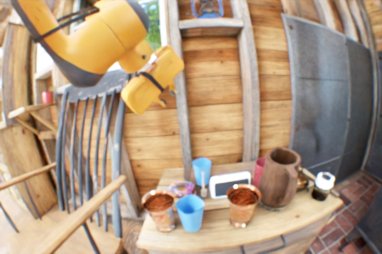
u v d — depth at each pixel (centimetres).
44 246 9.2
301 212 28.4
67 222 18.2
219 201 43.2
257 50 73.3
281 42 70.6
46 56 66.0
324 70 55.7
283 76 75.3
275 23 68.1
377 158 47.0
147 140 87.8
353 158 65.9
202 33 68.1
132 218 86.2
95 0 133.7
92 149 92.1
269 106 79.7
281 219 29.1
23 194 51.9
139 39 20.7
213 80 78.6
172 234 31.3
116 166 45.1
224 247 25.7
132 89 31.4
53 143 89.1
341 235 31.5
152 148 88.8
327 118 61.3
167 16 58.8
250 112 69.3
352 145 63.6
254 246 27.8
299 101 60.8
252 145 69.8
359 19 42.3
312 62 55.6
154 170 92.3
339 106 59.0
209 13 58.3
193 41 74.4
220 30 64.3
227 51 74.7
